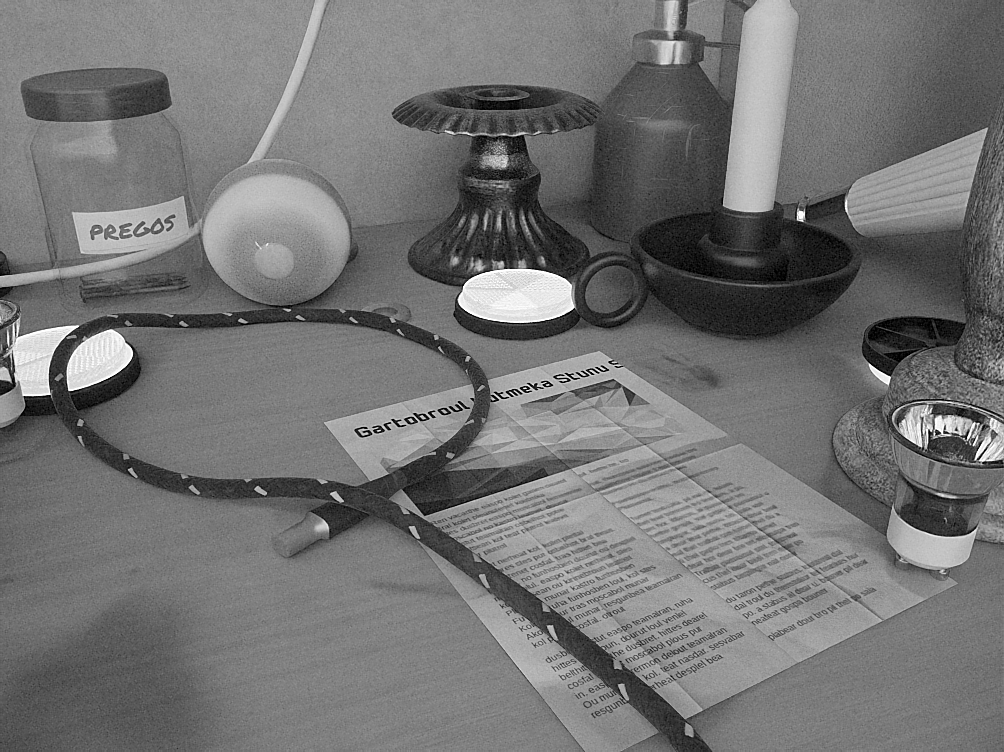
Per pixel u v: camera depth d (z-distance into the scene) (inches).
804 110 22.52
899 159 24.20
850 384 14.80
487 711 8.79
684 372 15.19
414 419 13.70
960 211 16.79
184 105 19.94
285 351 15.94
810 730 8.58
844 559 10.74
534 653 9.40
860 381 14.89
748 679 9.07
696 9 23.23
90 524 11.47
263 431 13.50
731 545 10.98
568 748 8.40
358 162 21.84
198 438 13.33
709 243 16.32
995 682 9.11
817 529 11.26
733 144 15.56
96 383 14.10
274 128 17.35
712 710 8.79
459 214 19.45
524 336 16.23
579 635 9.27
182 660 9.39
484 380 14.30
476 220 19.05
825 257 17.06
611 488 12.07
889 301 17.91
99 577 10.56
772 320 15.34
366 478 12.39
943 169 16.86
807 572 10.53
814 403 14.24
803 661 9.36
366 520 11.54
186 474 12.48
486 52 21.80
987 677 9.16
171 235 16.83
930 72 23.36
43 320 17.16
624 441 13.13
